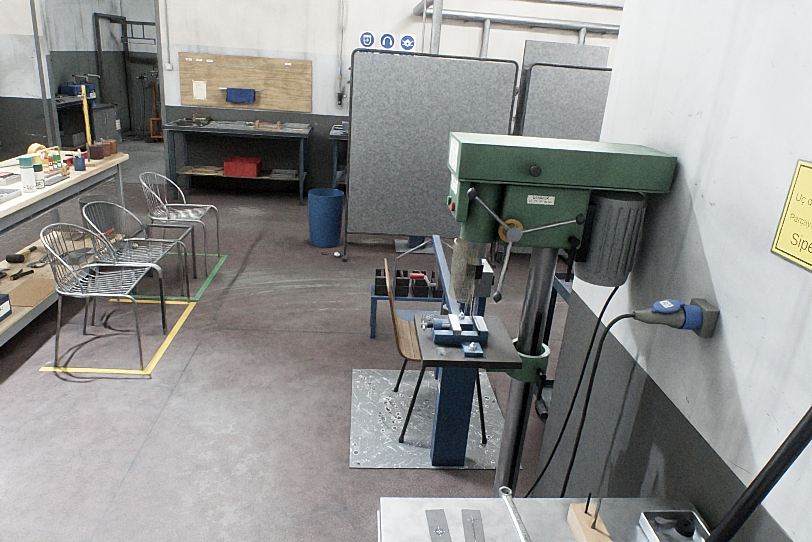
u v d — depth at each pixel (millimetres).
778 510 1018
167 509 2237
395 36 6710
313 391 3098
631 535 1156
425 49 6787
